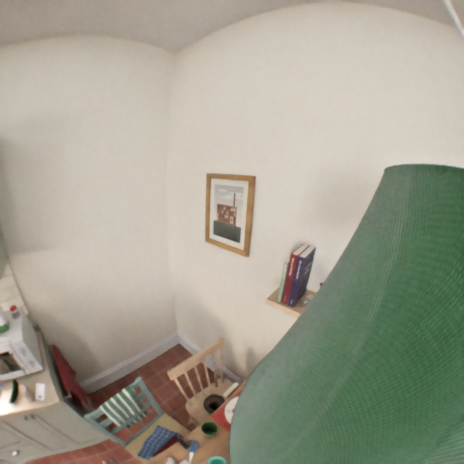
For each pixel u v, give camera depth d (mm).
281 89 739
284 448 57
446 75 228
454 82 212
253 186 933
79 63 607
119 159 1097
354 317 66
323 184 744
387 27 300
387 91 471
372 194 628
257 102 831
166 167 1408
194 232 1341
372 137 573
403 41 294
